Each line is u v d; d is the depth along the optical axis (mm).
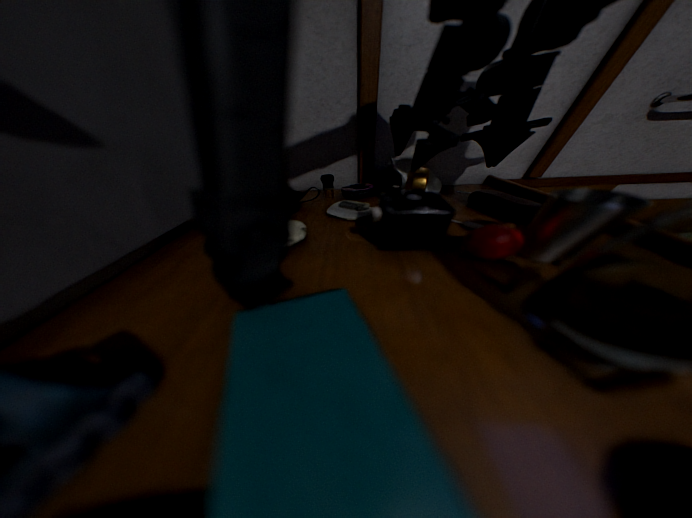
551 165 550
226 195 130
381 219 255
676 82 412
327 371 135
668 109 447
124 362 147
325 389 125
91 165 232
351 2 342
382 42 378
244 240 143
